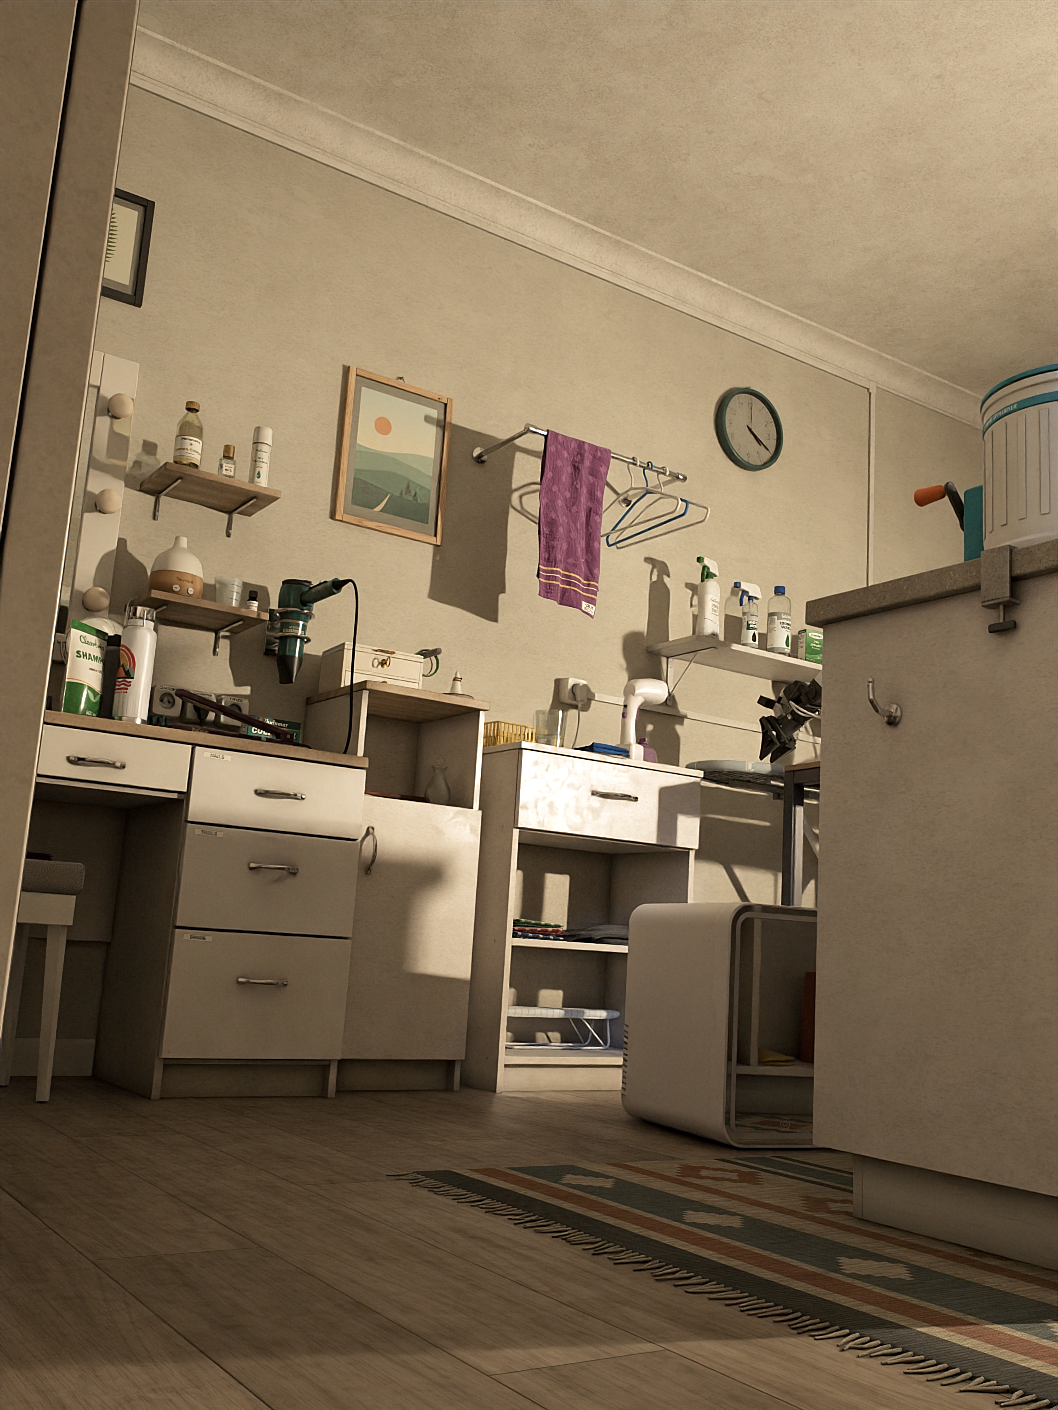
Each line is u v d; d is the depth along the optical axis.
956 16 3.102
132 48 0.444
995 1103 1.656
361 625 3.559
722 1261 1.528
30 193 0.415
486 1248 1.536
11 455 0.402
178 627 3.270
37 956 2.988
